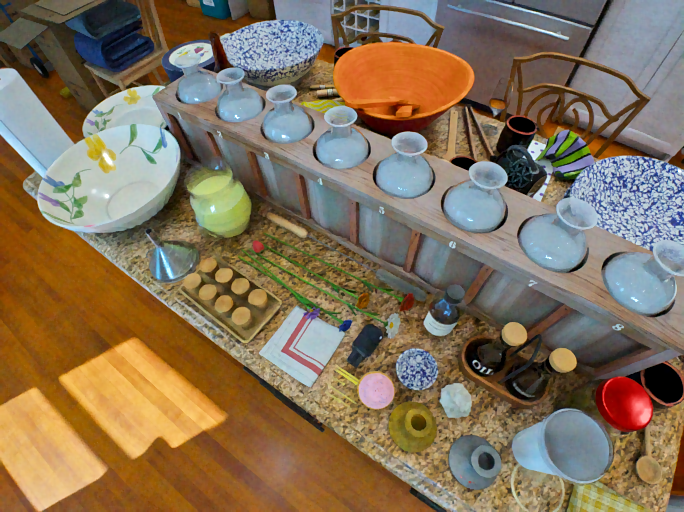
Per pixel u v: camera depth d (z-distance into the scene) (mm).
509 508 488
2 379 1508
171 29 3303
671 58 1676
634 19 1658
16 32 1947
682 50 1621
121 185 838
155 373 1517
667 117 1893
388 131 876
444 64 910
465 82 825
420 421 523
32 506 1236
